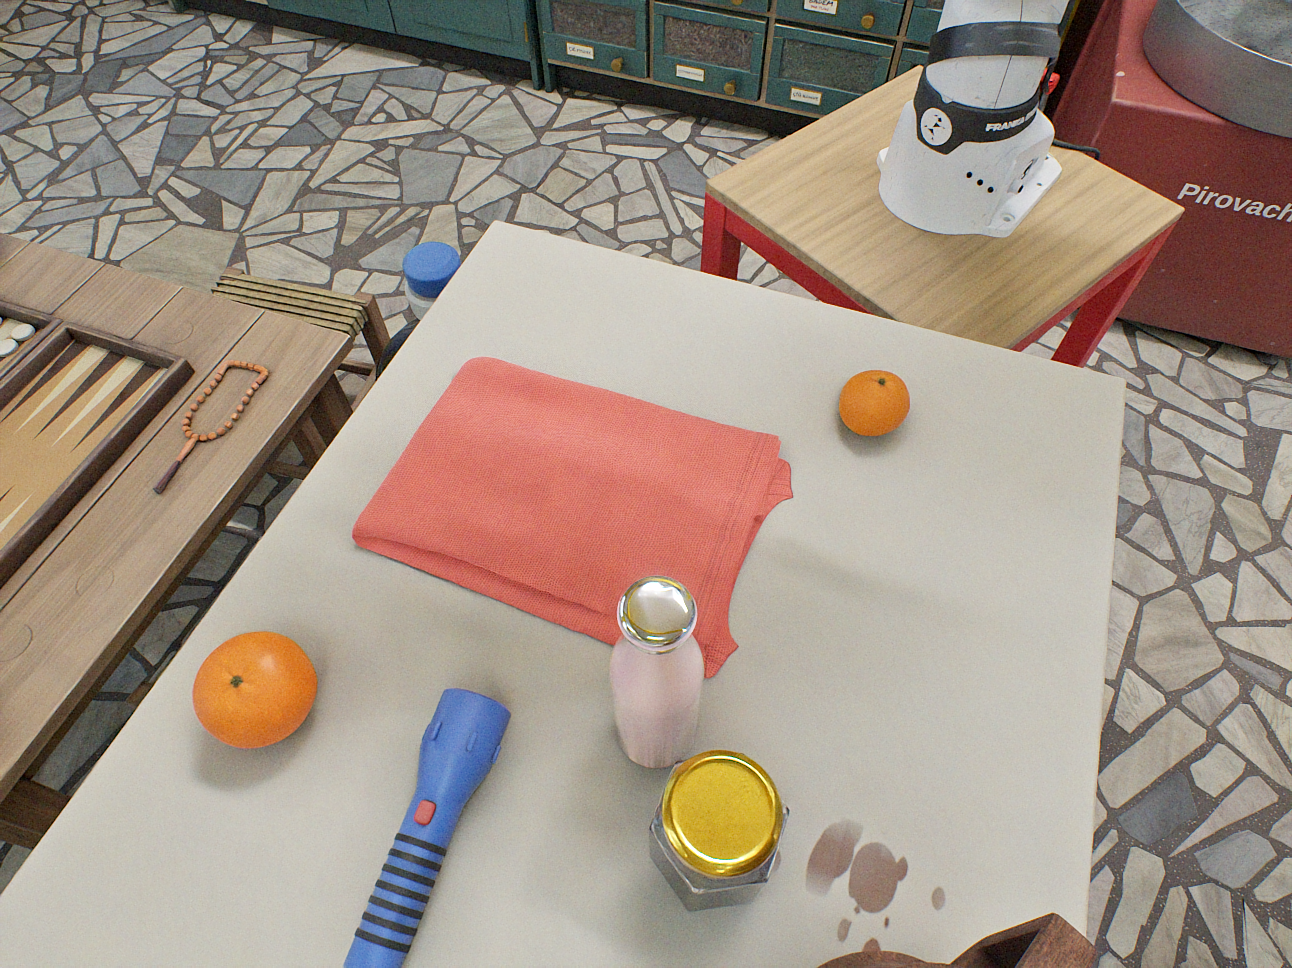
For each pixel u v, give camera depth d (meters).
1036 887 0.520
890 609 0.627
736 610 0.627
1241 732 1.332
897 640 0.613
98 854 0.534
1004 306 0.860
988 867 0.527
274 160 2.183
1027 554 0.652
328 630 0.620
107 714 1.358
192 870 0.528
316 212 2.064
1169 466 1.622
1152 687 1.374
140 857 0.533
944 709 0.584
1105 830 1.251
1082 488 0.687
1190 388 1.732
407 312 1.870
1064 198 0.957
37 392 1.082
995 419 0.727
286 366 1.113
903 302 0.864
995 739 0.572
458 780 0.520
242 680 0.531
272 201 2.089
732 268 1.074
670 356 0.771
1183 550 1.517
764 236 0.952
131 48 2.494
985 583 0.638
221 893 0.521
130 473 1.017
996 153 0.854
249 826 0.543
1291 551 1.515
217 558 1.519
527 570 0.631
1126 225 0.930
